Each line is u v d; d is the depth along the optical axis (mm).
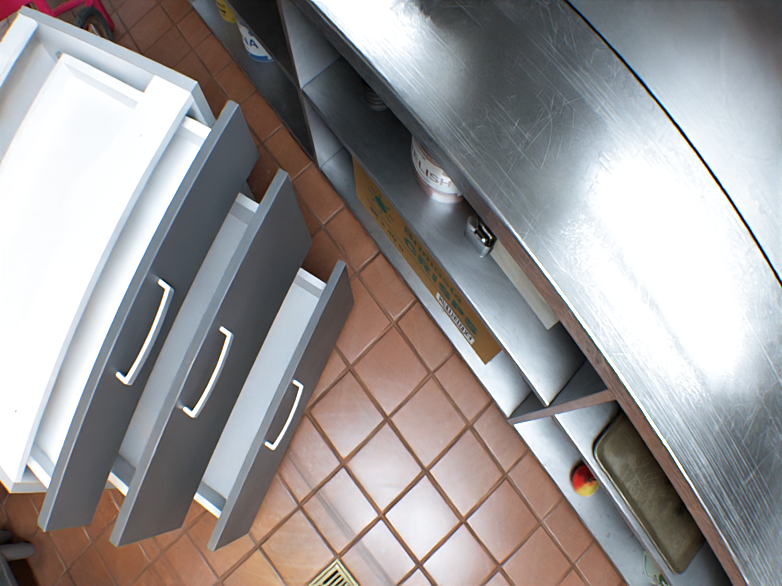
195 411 779
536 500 1364
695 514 518
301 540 1346
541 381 924
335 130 1030
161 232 642
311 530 1352
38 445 678
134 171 660
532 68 604
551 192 569
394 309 1476
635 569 1150
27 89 873
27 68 845
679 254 554
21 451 578
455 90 596
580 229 560
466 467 1386
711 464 502
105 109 799
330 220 1533
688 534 853
